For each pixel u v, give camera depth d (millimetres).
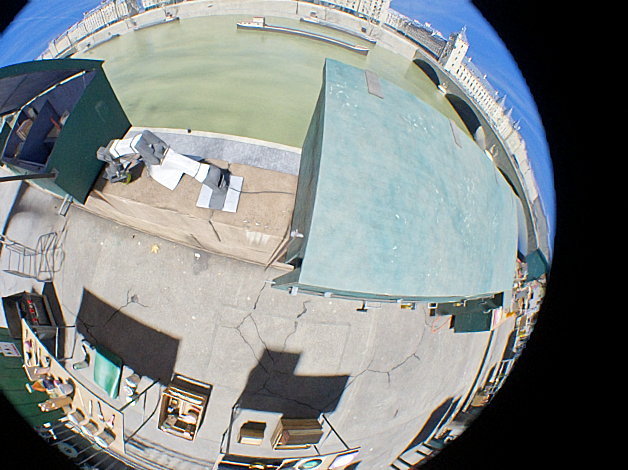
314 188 477
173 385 1137
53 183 643
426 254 403
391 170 449
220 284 1577
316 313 1475
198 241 1432
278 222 866
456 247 394
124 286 1519
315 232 433
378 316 1425
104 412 449
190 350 1326
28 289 1292
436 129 469
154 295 1509
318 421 977
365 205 437
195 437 800
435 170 443
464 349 958
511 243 331
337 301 1512
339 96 495
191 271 1614
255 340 1386
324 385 1174
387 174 448
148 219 1178
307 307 1500
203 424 975
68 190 734
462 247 391
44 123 866
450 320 1256
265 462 401
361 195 442
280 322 1450
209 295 1536
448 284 376
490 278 338
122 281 1537
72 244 1645
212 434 916
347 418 946
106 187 935
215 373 1246
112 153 658
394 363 1178
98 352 1157
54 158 585
